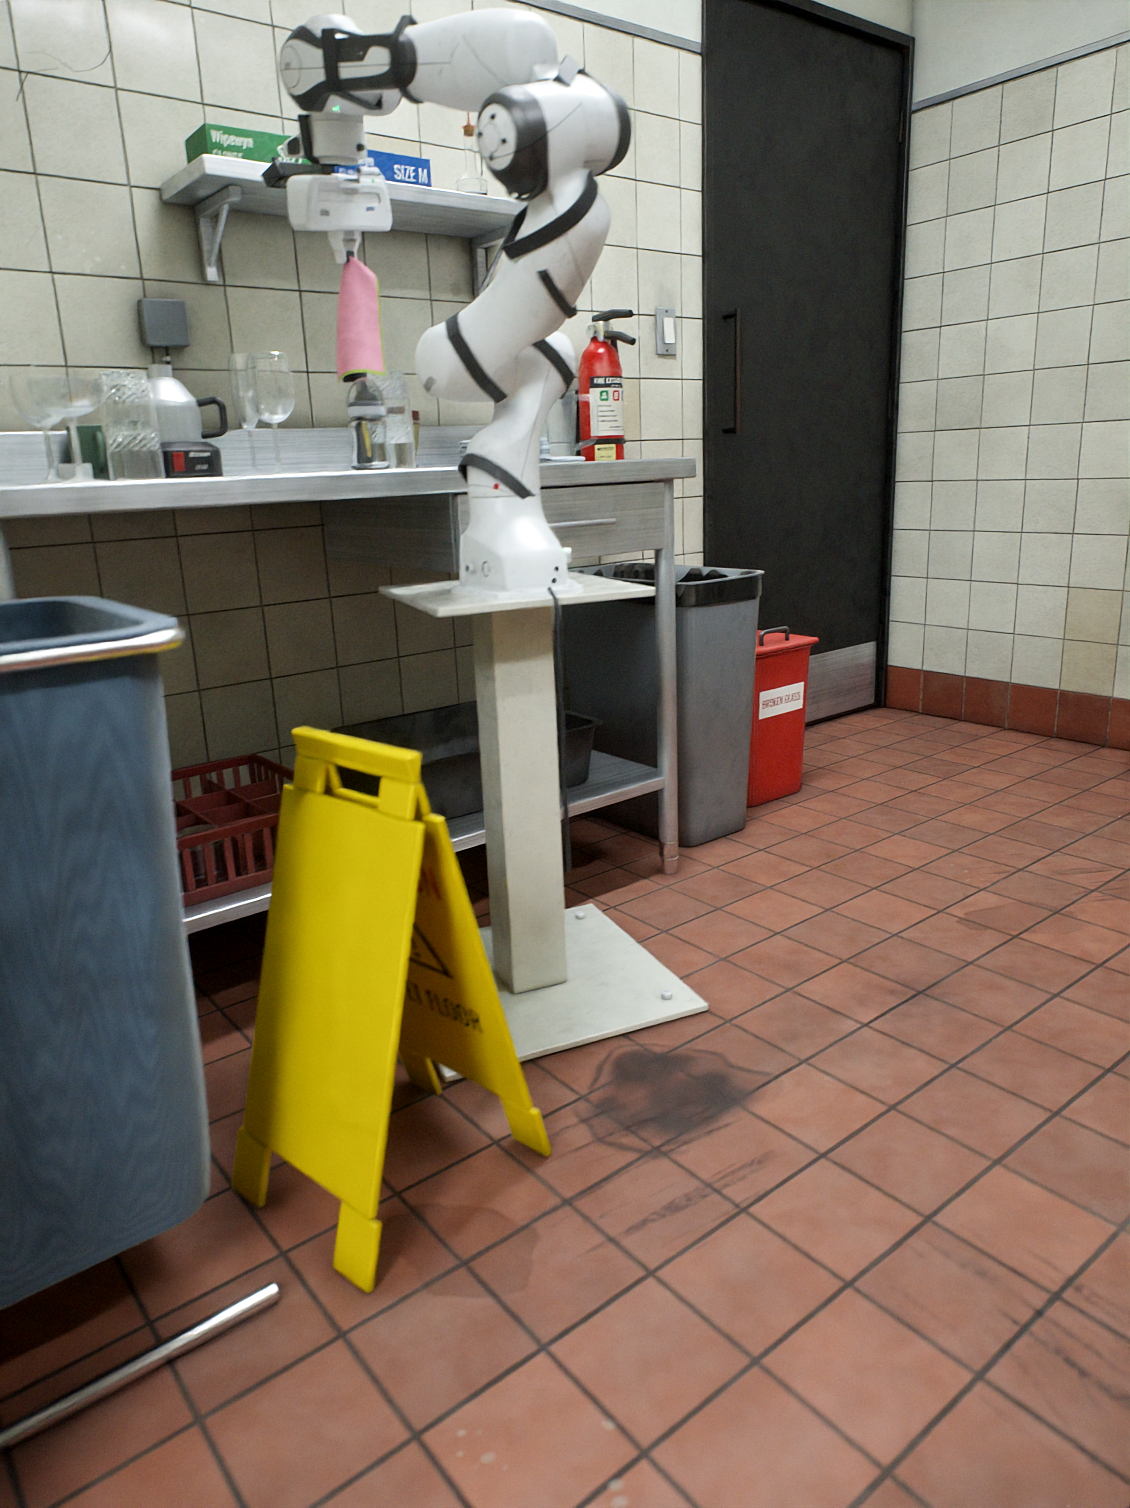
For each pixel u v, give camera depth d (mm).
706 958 1859
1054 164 2836
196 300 1954
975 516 3213
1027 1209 1220
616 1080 1504
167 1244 1223
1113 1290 1100
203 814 1816
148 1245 1222
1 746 876
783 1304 1098
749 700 2398
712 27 2590
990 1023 1613
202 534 2042
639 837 2468
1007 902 2035
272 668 2180
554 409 2513
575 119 1238
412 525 1833
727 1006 1695
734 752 2404
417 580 2360
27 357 1798
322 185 1545
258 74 1952
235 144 1788
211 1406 1008
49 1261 999
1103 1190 1246
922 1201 1239
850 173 3036
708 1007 1694
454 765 1936
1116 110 2694
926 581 3386
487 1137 1391
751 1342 1053
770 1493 901
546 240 1300
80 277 1827
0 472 1782
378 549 1948
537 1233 1214
